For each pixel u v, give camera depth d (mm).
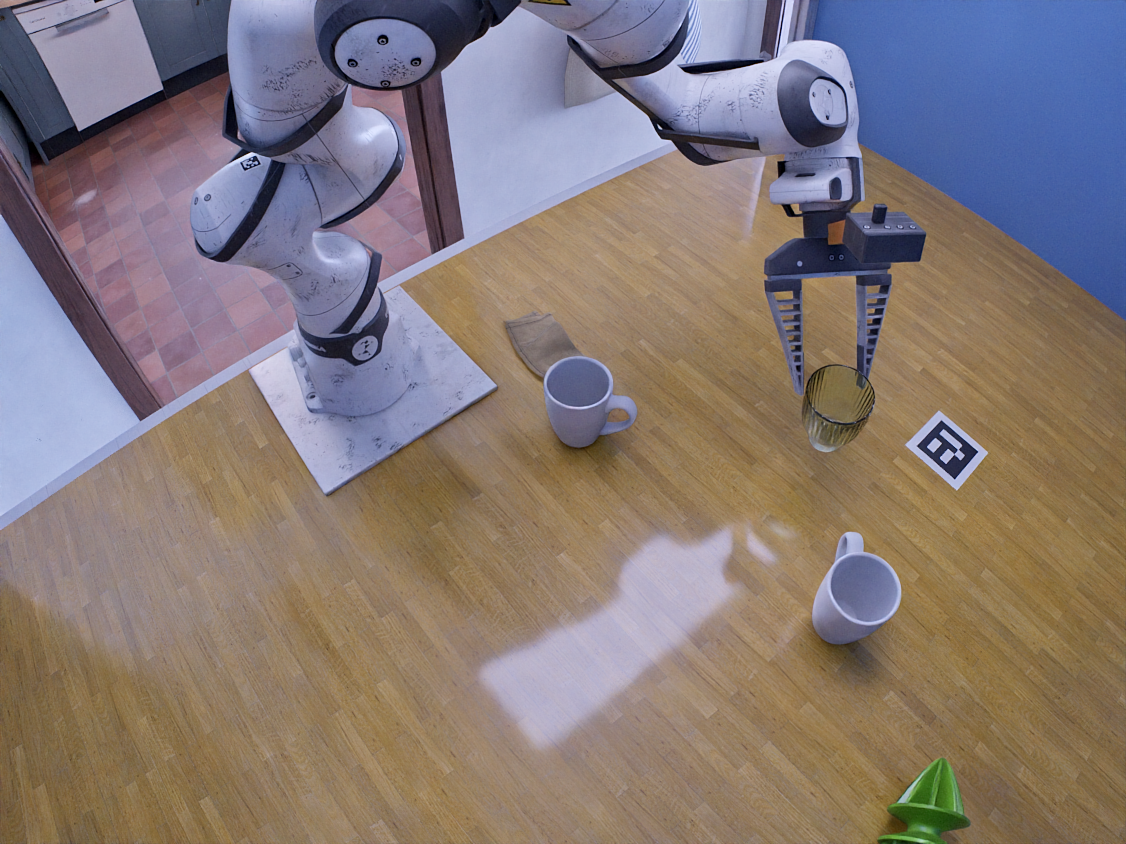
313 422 910
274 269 700
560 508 837
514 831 605
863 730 655
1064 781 590
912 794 555
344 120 575
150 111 3489
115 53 3094
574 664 716
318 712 678
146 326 2287
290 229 666
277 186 631
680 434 902
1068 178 1014
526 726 674
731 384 954
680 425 911
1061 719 634
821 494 841
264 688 691
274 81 468
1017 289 1089
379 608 756
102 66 3088
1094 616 708
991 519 807
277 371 969
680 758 650
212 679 693
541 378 964
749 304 1053
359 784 631
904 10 1097
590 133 2236
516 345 994
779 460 874
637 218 1189
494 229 1179
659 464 874
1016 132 1055
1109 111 889
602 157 2354
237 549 799
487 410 930
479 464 877
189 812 594
